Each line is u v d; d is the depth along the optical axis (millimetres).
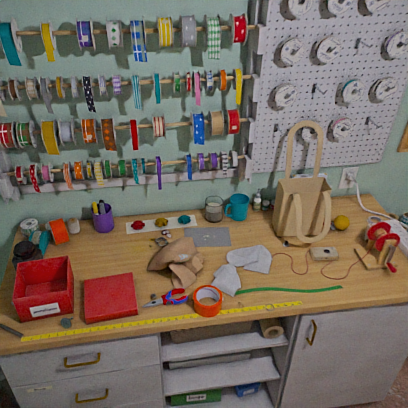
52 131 1422
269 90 1555
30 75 1404
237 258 1609
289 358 1712
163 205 1828
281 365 1788
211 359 1827
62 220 1643
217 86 1469
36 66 1390
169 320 1392
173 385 1778
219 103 1571
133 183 1709
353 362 1768
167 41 1298
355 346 1693
